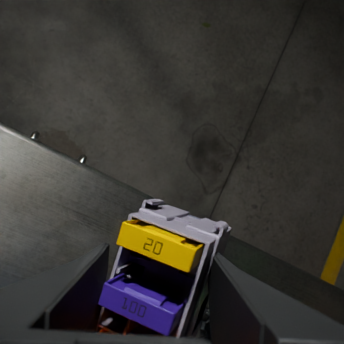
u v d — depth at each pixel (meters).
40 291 0.093
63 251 0.251
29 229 0.243
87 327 0.121
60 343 0.068
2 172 0.237
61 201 0.250
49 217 0.248
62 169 0.250
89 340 0.070
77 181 0.253
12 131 0.241
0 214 0.237
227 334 0.113
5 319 0.076
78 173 0.254
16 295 0.089
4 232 0.238
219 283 0.128
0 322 0.075
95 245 0.258
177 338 0.073
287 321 0.086
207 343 0.073
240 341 0.099
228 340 0.112
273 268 0.310
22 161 0.241
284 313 0.090
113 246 0.263
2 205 0.238
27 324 0.075
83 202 0.255
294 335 0.079
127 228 0.128
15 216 0.240
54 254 0.249
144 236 0.126
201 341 0.073
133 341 0.071
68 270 0.111
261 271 0.306
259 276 0.305
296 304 0.097
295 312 0.091
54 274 0.107
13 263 0.240
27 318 0.077
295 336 0.078
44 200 0.246
